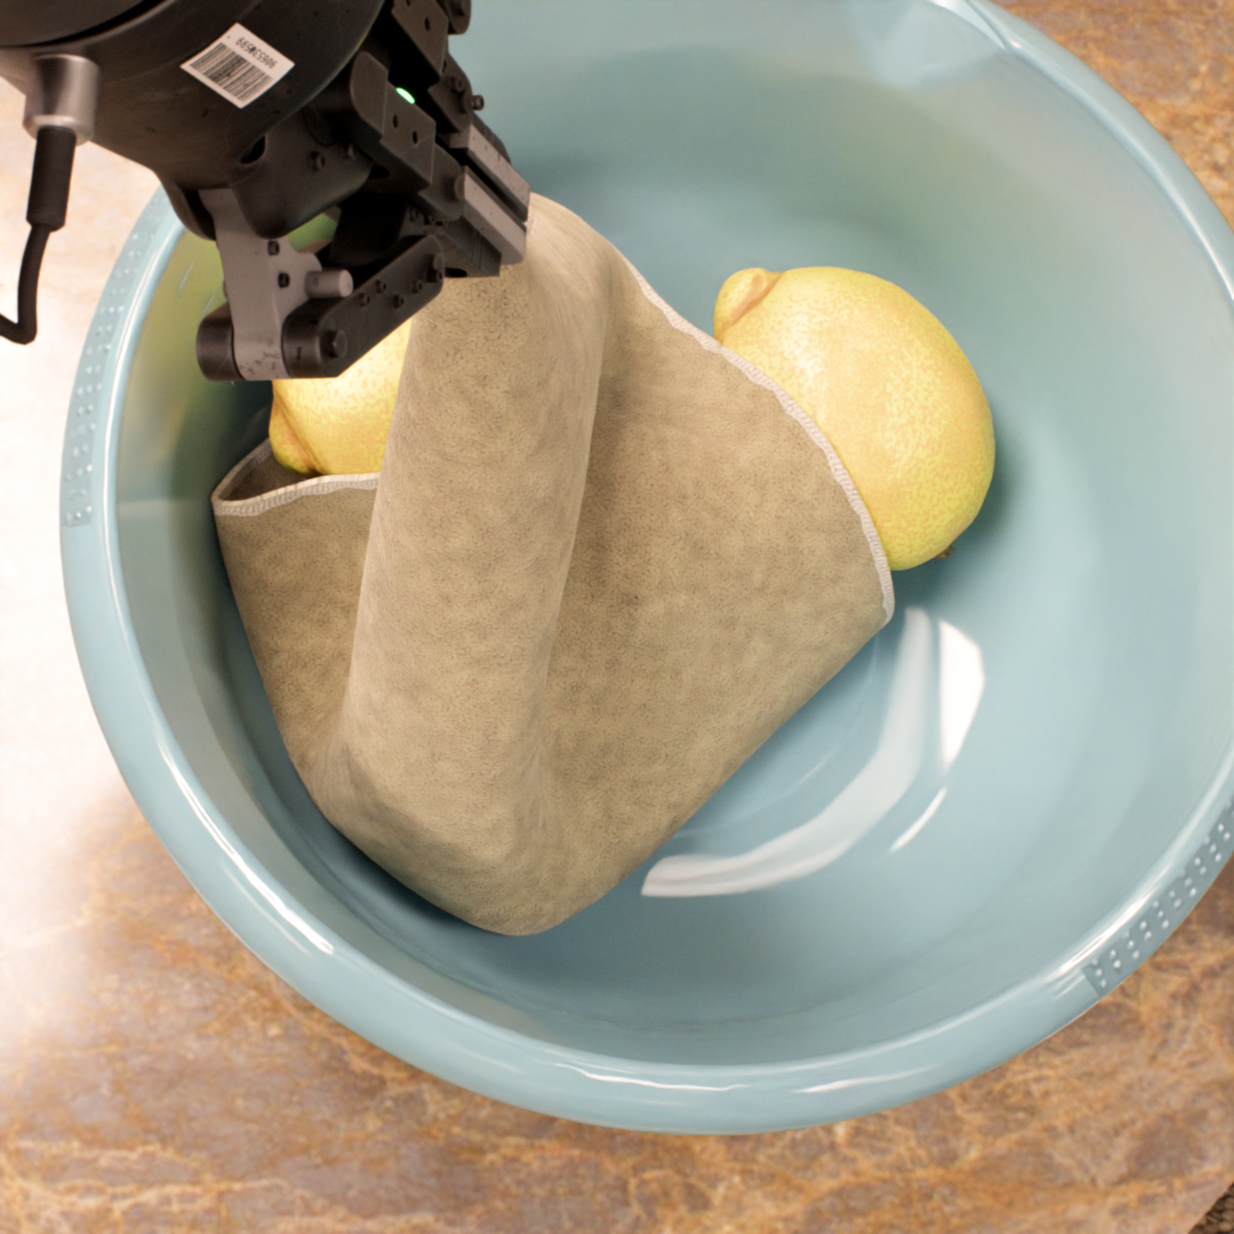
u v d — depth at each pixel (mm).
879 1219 811
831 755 841
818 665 819
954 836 826
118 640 698
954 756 839
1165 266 760
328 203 515
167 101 461
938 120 788
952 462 800
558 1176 807
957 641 851
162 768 692
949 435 798
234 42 452
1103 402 807
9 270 861
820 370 789
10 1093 801
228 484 793
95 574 703
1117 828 740
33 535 842
